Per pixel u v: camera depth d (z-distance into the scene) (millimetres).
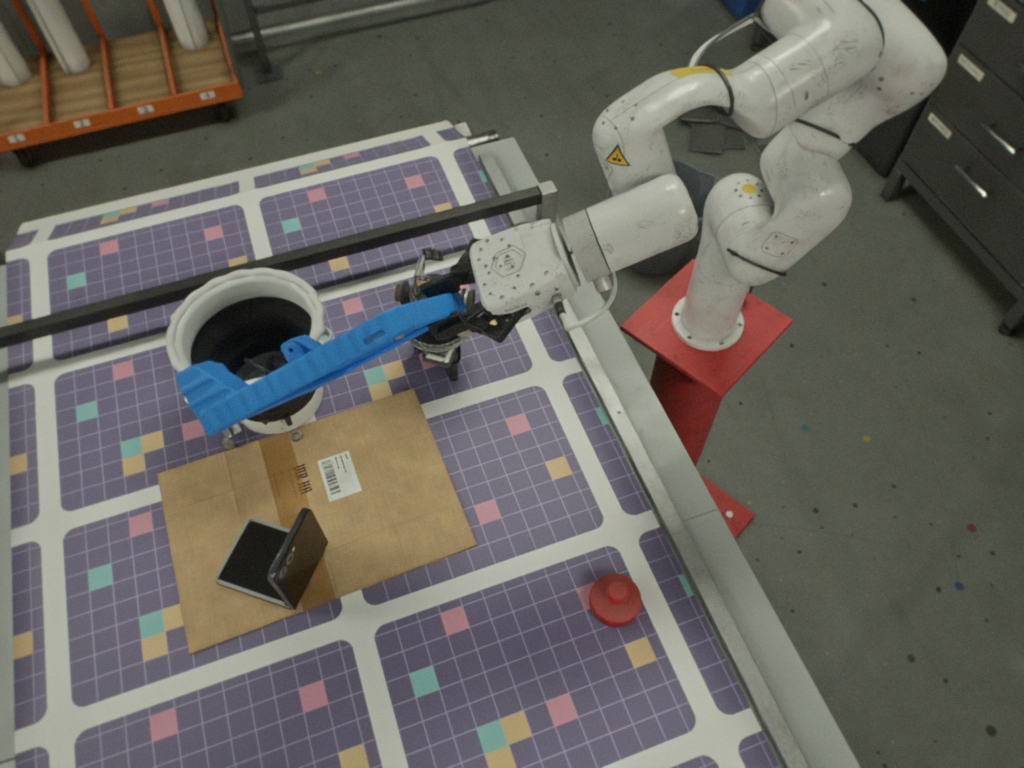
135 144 3004
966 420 2295
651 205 827
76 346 1388
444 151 1649
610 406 1288
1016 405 2320
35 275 1479
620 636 1101
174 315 1183
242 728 1043
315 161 1704
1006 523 2121
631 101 847
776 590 2031
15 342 1314
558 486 1227
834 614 1996
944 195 2502
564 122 3035
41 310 1434
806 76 859
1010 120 2198
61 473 1253
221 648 1100
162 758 1025
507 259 875
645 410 1300
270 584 1134
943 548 2086
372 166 1627
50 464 1262
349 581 1145
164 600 1139
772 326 1419
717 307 1317
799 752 1005
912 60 919
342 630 1111
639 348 2452
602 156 862
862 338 2460
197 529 1193
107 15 3108
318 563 1161
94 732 1044
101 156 2970
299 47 3321
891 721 1858
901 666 1925
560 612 1120
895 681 1906
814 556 2079
